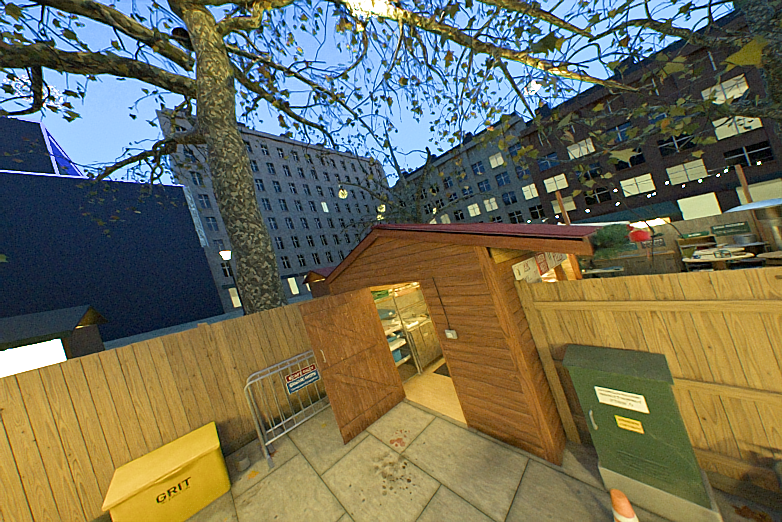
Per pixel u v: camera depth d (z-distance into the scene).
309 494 1.843
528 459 1.785
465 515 1.488
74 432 1.894
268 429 2.759
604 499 1.430
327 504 1.734
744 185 5.060
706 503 1.165
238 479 2.128
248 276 3.962
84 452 1.903
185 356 2.432
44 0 3.031
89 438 1.934
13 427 1.729
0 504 1.633
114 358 2.119
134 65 3.817
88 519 1.845
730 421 1.278
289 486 1.951
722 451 1.324
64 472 1.824
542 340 1.847
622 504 1.125
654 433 1.244
